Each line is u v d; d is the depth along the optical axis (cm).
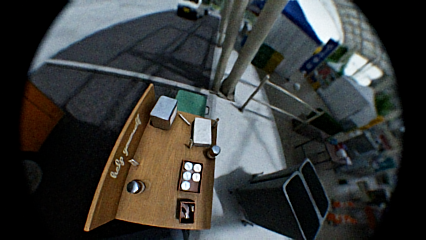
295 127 261.7
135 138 41.8
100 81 143.7
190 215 39.3
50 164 70.9
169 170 46.0
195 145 54.8
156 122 49.0
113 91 143.7
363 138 193.4
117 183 31.2
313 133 247.9
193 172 48.6
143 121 46.7
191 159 51.8
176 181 44.7
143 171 42.0
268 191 72.0
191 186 45.3
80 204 70.6
